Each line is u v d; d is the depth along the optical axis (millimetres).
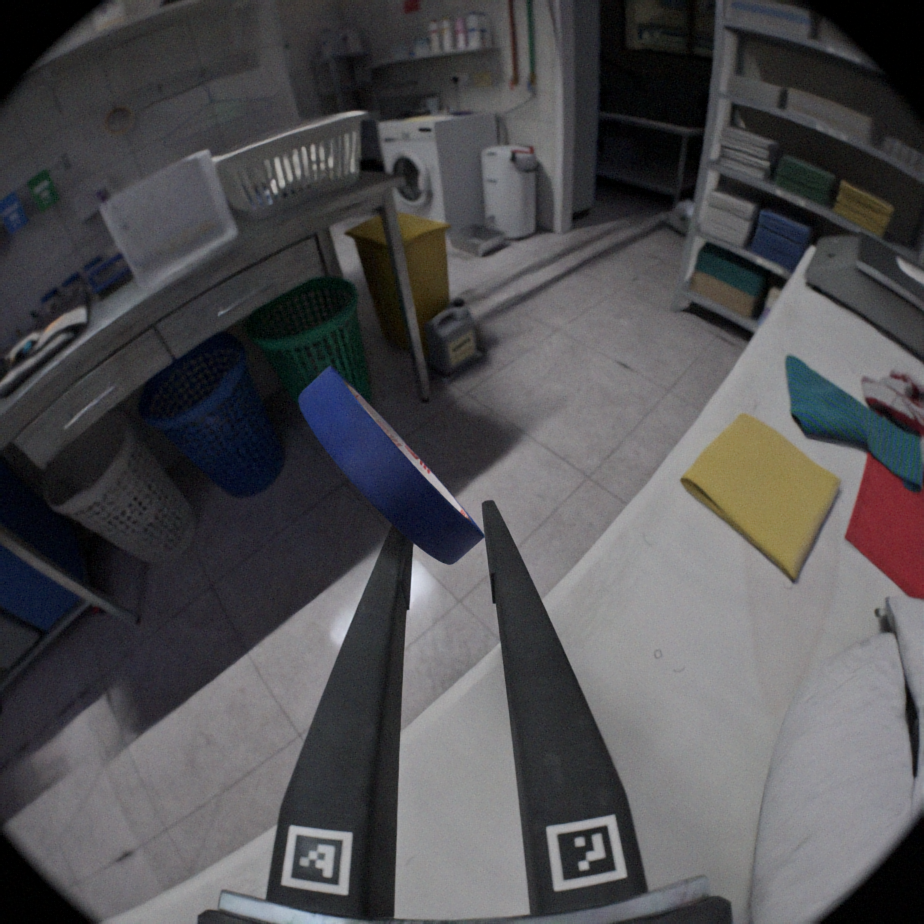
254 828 772
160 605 1201
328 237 1537
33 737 840
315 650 1097
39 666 1028
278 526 1366
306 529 1350
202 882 170
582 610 292
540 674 92
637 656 265
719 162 1271
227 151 868
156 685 1024
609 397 1588
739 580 285
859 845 78
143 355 791
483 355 1770
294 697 1013
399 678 110
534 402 1604
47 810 671
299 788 67
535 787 66
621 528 330
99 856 619
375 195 978
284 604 1190
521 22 1561
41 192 639
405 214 1573
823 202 1029
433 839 202
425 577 1214
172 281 728
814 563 281
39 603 942
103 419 1118
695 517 325
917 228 858
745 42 909
